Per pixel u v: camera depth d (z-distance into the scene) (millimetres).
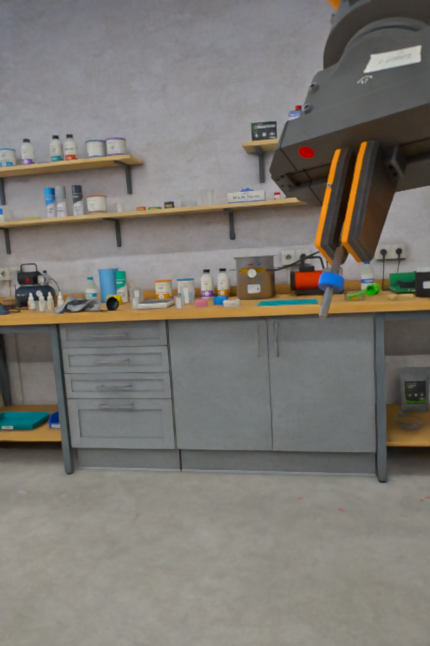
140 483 2707
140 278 3373
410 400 2948
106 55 3205
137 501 2509
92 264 3423
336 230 266
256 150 2972
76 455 3151
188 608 1730
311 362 2539
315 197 328
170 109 3177
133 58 3175
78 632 1650
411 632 1563
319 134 282
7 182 3454
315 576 1856
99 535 2222
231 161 3152
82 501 2545
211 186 3198
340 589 1778
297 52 2990
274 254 3184
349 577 1839
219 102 3115
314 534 2127
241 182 3159
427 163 274
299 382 2565
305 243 3138
